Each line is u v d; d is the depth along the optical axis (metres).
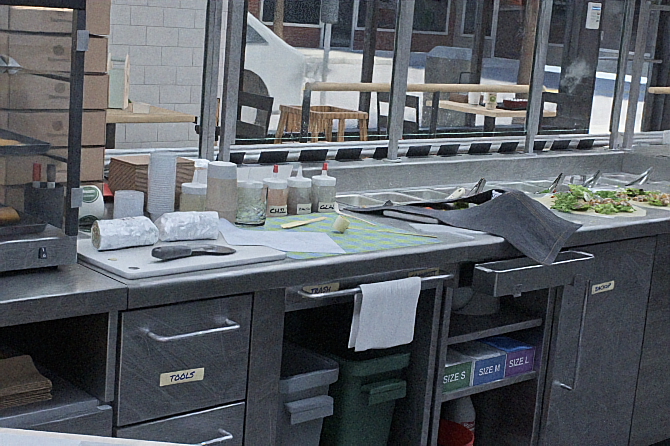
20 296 1.895
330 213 2.832
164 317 2.121
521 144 4.492
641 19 4.642
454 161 3.999
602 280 3.077
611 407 3.237
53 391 2.108
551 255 2.771
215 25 3.232
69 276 2.045
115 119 5.226
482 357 2.878
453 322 2.879
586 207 3.154
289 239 2.490
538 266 2.692
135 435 2.130
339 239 2.538
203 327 2.187
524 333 3.038
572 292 2.994
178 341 2.154
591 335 3.095
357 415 2.640
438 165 3.945
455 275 2.647
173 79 6.206
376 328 2.434
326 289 2.389
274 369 2.336
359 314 2.431
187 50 6.229
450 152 4.129
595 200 3.261
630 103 4.709
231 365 2.254
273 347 2.322
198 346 2.188
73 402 2.062
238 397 2.283
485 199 2.978
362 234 2.612
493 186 4.068
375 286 2.416
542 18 4.213
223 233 2.427
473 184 4.049
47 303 1.917
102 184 2.570
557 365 3.014
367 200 3.602
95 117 2.527
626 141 4.736
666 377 3.416
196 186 2.601
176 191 2.692
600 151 4.627
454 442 3.039
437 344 2.724
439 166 3.950
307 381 2.475
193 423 2.218
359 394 2.625
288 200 2.815
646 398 3.362
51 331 2.203
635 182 4.396
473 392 2.854
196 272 2.148
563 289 2.965
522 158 4.250
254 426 2.331
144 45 6.043
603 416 3.218
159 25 6.078
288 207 2.816
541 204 2.985
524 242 2.746
